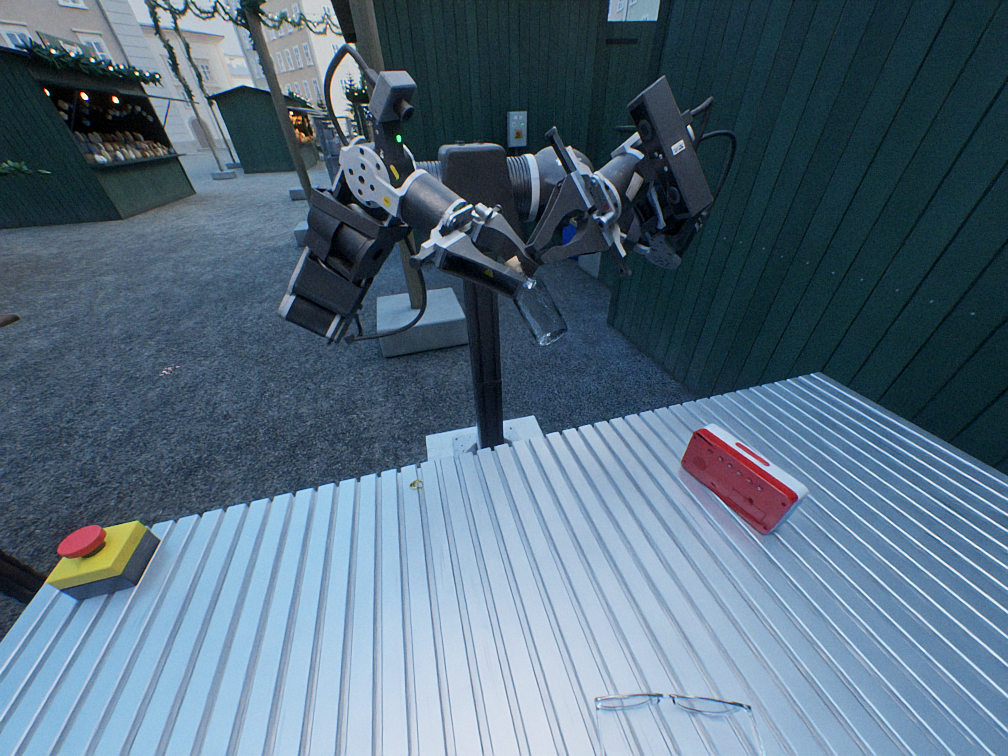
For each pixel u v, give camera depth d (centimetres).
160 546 51.6
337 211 38.0
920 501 53.4
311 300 45.3
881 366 114.5
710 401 73.6
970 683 36.3
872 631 40.3
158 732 35.2
